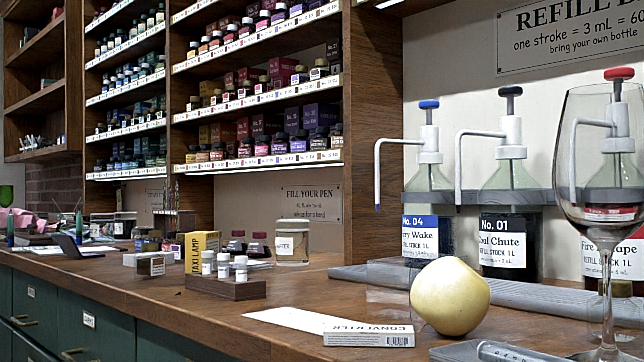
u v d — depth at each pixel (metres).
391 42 1.245
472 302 0.572
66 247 1.395
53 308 1.262
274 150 1.425
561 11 0.985
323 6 1.245
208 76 1.874
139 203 2.403
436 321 0.578
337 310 0.735
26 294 1.446
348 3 1.178
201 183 1.892
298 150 1.361
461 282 0.574
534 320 0.672
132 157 2.212
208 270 0.903
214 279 0.843
